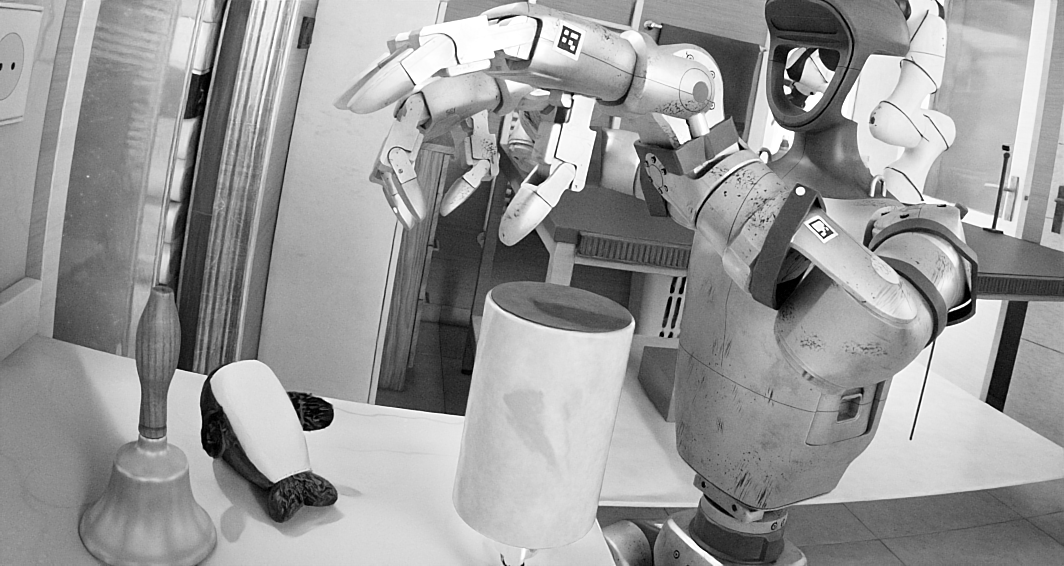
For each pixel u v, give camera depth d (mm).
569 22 404
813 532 1898
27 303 500
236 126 1608
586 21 419
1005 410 2693
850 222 594
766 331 599
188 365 1561
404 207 611
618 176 785
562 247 1506
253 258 1645
